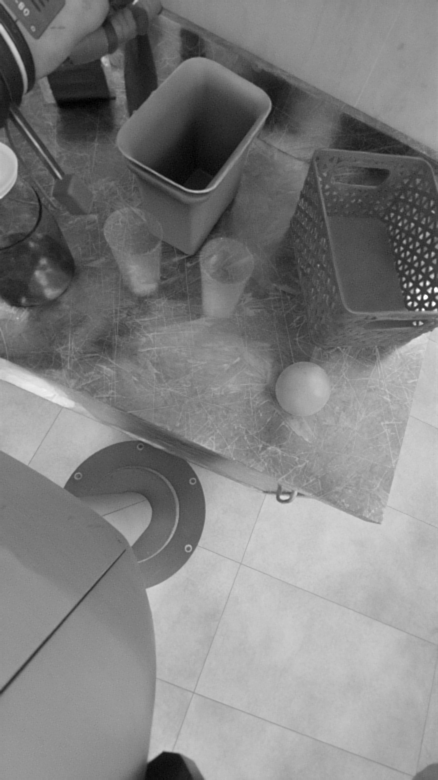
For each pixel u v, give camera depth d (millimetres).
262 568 1245
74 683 83
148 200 436
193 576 1196
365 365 522
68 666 86
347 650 1229
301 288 531
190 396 459
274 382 487
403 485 1429
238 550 1245
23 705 66
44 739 64
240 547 1249
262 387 481
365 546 1335
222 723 1105
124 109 558
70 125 530
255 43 496
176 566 1151
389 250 580
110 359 451
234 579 1218
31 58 252
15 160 334
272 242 546
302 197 501
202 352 478
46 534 139
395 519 1386
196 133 495
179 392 457
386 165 494
